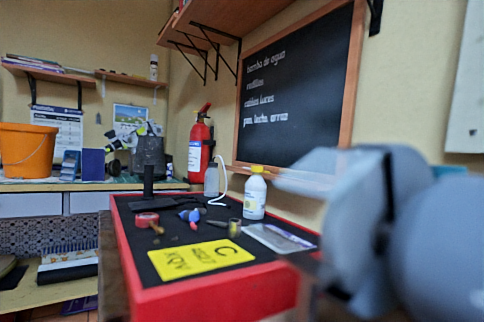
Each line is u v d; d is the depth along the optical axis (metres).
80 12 1.671
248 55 0.941
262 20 0.862
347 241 0.221
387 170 0.241
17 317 1.440
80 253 1.620
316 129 0.656
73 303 1.577
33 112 1.608
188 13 0.851
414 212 0.182
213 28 0.946
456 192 0.171
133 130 1.798
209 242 0.491
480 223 0.149
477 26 0.355
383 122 0.510
